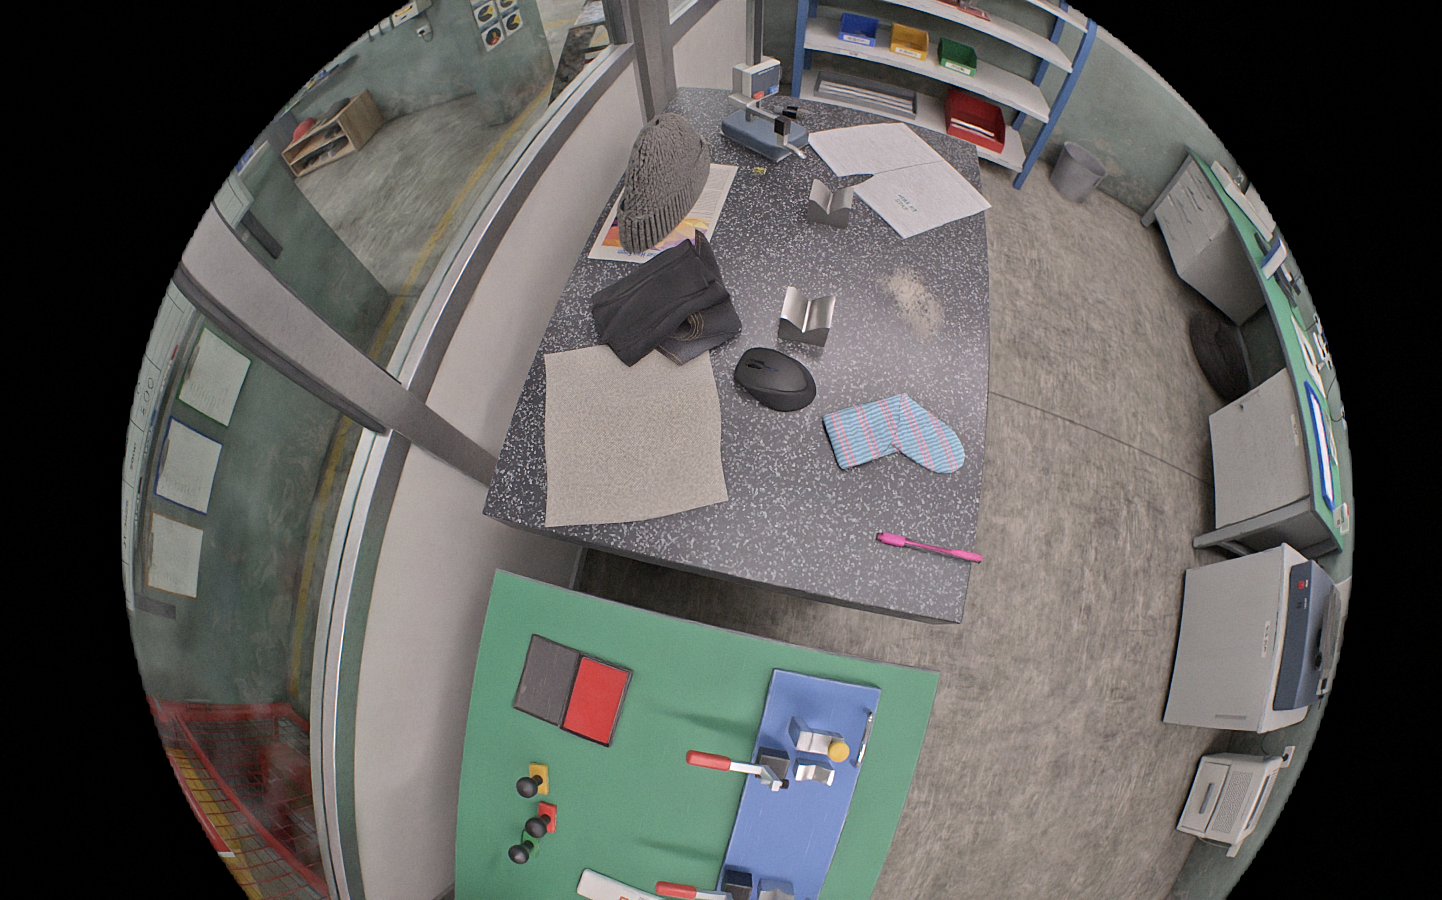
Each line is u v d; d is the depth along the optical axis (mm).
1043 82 1295
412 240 1711
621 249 704
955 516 632
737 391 661
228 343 844
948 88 1570
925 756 1363
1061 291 1644
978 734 1370
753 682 676
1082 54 773
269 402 1154
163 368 515
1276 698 728
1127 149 1394
